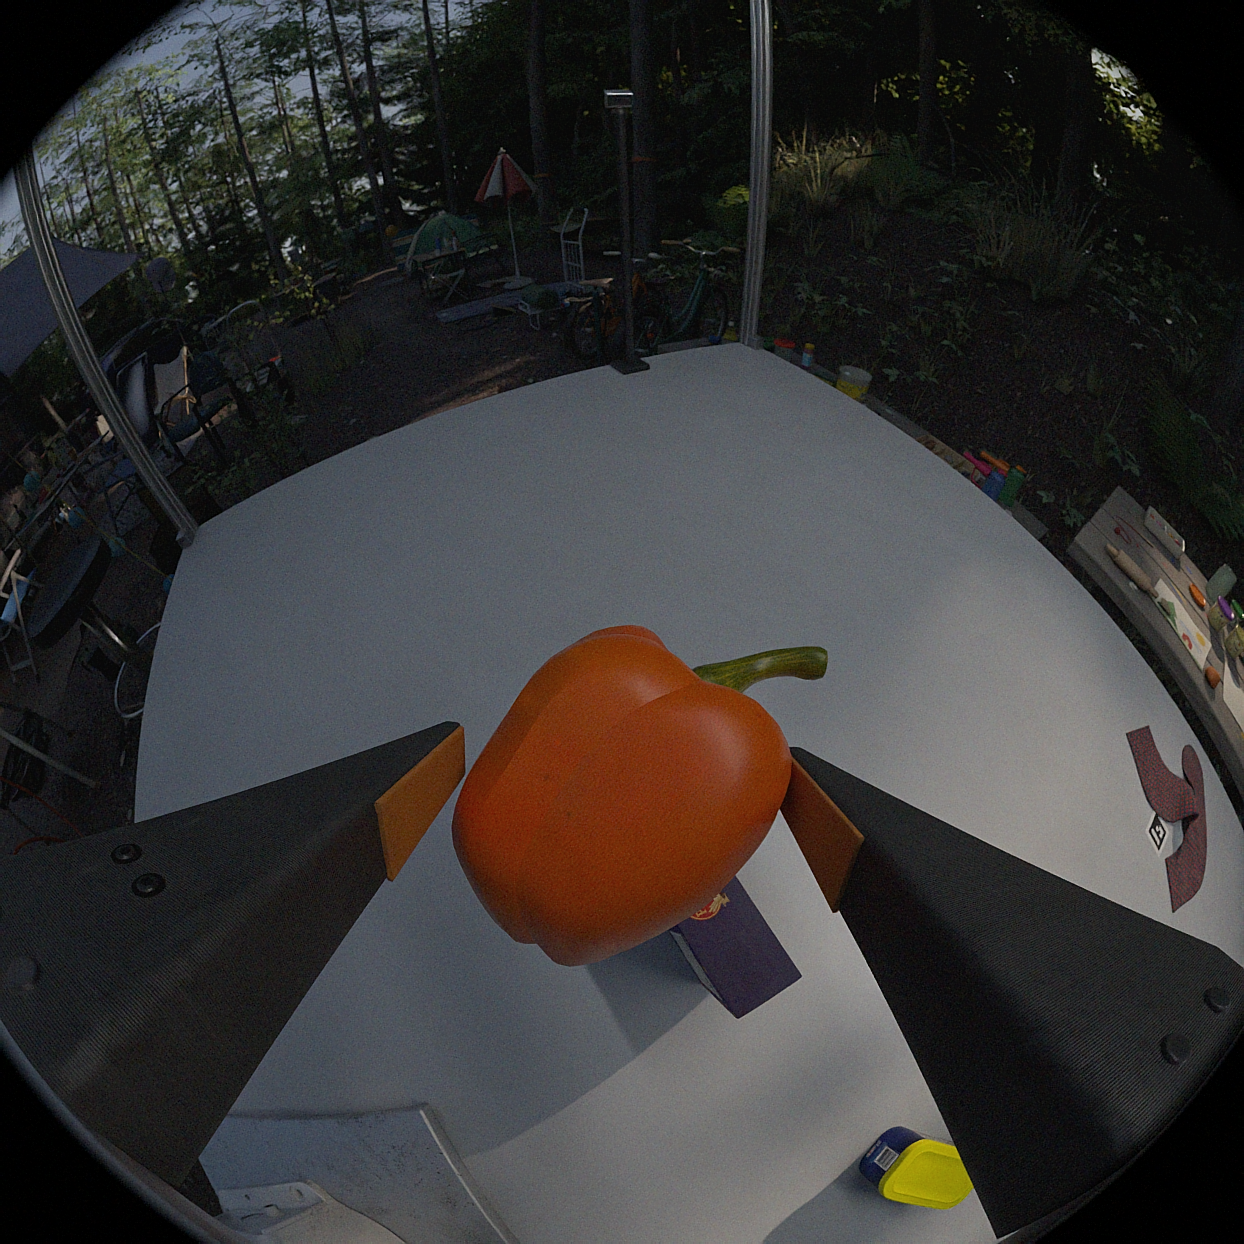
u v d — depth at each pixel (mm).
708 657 424
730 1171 152
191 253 7112
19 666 1289
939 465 620
